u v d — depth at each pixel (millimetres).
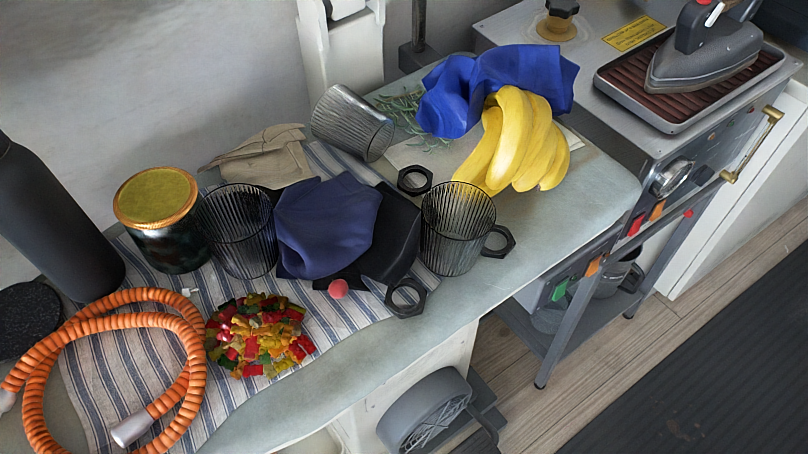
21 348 635
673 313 1673
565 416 1493
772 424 1479
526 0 1082
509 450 1442
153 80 858
